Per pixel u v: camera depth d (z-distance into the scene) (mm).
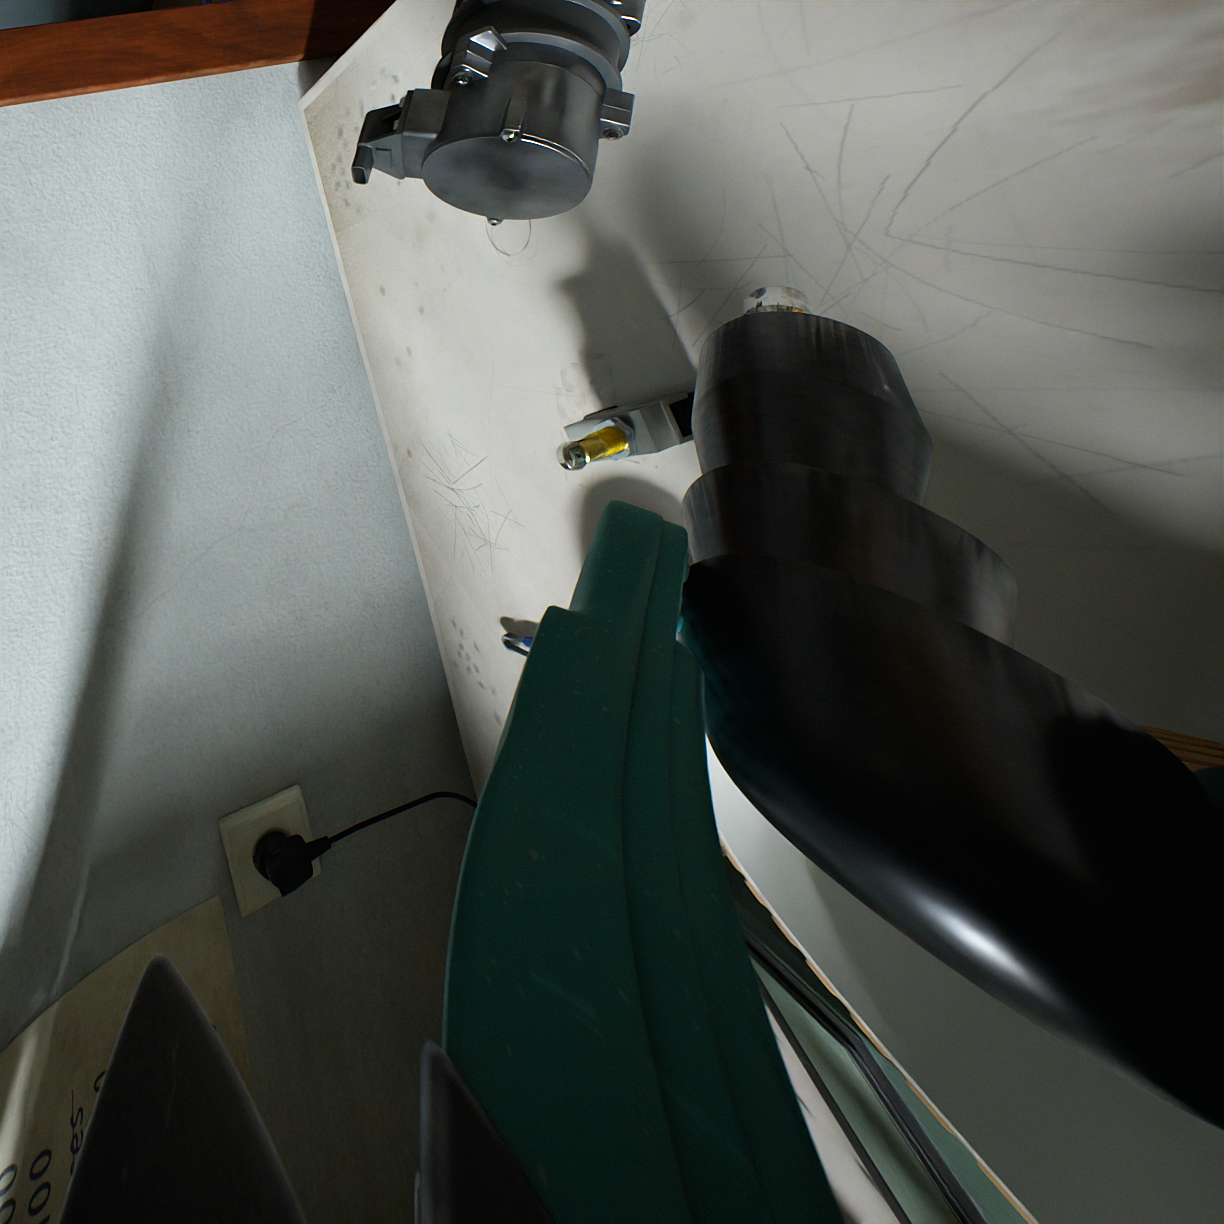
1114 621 247
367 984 605
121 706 569
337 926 602
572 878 63
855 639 84
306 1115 585
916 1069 228
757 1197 57
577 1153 56
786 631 85
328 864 604
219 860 579
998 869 74
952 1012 234
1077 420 233
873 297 249
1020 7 222
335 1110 591
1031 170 224
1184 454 227
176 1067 51
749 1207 57
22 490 562
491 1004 59
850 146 245
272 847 562
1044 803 77
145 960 557
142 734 572
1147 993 73
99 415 583
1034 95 222
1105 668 253
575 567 424
